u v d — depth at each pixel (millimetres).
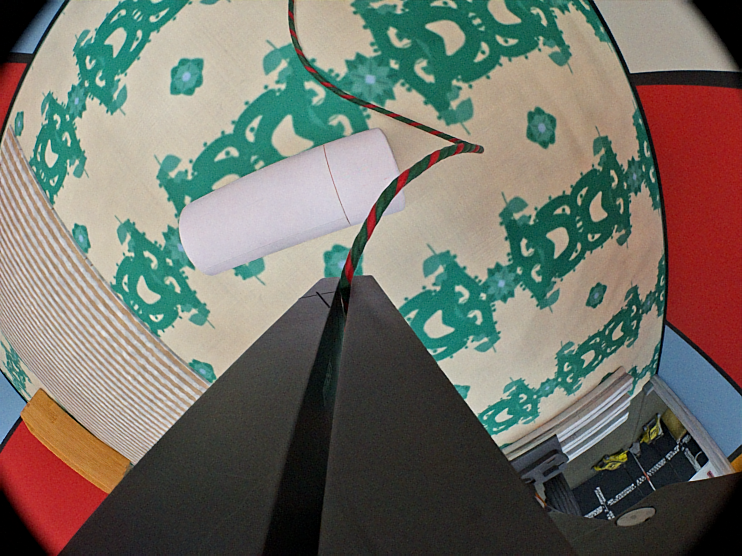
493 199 193
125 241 185
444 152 88
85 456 268
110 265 192
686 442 1983
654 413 2321
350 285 91
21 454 209
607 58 139
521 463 310
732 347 131
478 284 222
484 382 273
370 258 207
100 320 210
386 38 142
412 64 151
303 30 136
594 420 318
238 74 145
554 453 301
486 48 145
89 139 142
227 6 119
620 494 2319
